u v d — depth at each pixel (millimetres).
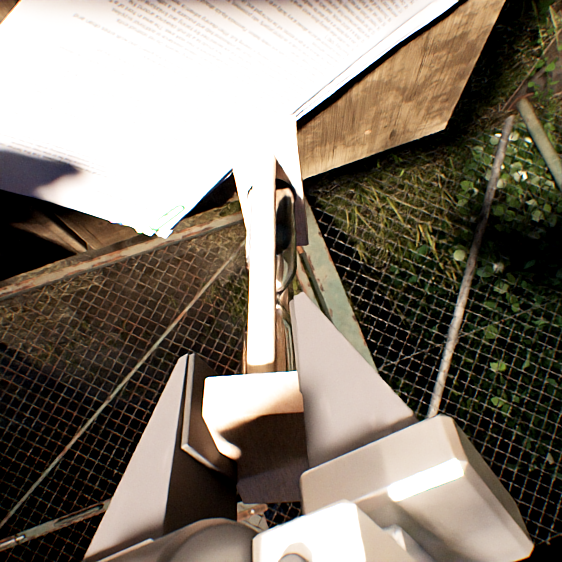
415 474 93
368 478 98
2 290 2450
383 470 97
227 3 314
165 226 488
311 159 566
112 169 411
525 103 2691
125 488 139
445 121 595
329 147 556
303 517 84
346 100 483
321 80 411
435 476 92
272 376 143
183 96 371
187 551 72
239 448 151
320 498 100
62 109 344
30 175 388
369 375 120
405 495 93
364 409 114
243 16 327
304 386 129
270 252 180
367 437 109
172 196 461
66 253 568
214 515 141
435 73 494
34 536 2200
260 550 84
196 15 314
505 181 2850
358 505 96
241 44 348
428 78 498
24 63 303
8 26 279
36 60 304
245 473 164
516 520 106
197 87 368
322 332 138
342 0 346
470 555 107
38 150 369
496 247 2762
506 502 106
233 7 318
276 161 216
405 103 526
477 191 2741
